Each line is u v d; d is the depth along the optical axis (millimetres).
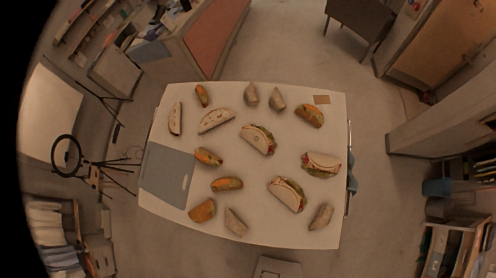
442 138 800
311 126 641
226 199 567
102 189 1287
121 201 1272
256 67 1704
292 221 548
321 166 554
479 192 685
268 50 1780
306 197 571
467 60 695
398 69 1387
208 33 1165
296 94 680
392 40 1213
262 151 593
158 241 1188
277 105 616
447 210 995
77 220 590
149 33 656
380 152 1449
